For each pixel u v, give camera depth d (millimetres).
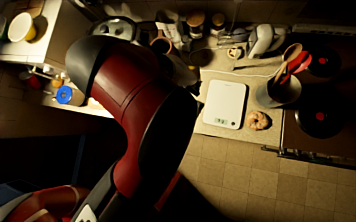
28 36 656
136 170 155
